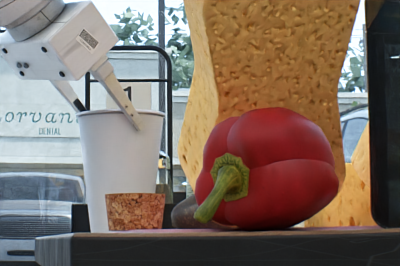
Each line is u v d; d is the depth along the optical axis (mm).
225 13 657
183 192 1682
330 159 659
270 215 623
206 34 661
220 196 617
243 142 621
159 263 549
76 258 544
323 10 672
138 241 549
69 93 1126
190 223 962
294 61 683
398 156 665
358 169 840
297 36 676
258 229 637
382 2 686
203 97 715
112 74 1035
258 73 680
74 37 1009
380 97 677
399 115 669
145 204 772
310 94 696
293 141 625
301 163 629
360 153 843
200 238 554
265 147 617
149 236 551
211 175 647
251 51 673
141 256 548
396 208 661
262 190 620
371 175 672
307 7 669
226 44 666
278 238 559
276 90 689
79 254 544
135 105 1211
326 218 985
